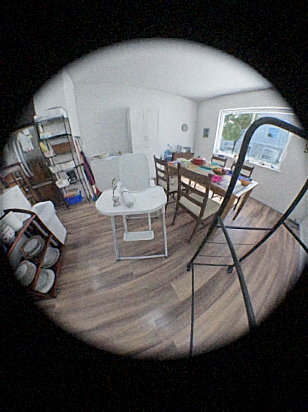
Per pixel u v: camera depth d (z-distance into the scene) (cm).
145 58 88.5
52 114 84.2
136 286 73.1
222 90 158.8
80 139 169.2
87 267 82.7
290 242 87.9
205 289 68.3
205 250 104.0
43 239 68.2
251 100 133.1
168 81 157.3
